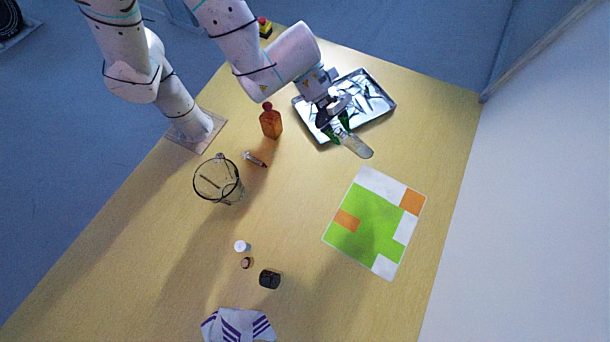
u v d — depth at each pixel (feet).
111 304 2.449
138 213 2.812
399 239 2.635
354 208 2.778
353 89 3.455
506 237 1.825
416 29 7.239
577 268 1.265
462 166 2.961
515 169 2.082
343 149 3.085
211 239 2.680
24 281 4.719
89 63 6.960
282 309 2.401
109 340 2.328
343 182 2.911
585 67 1.859
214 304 2.430
